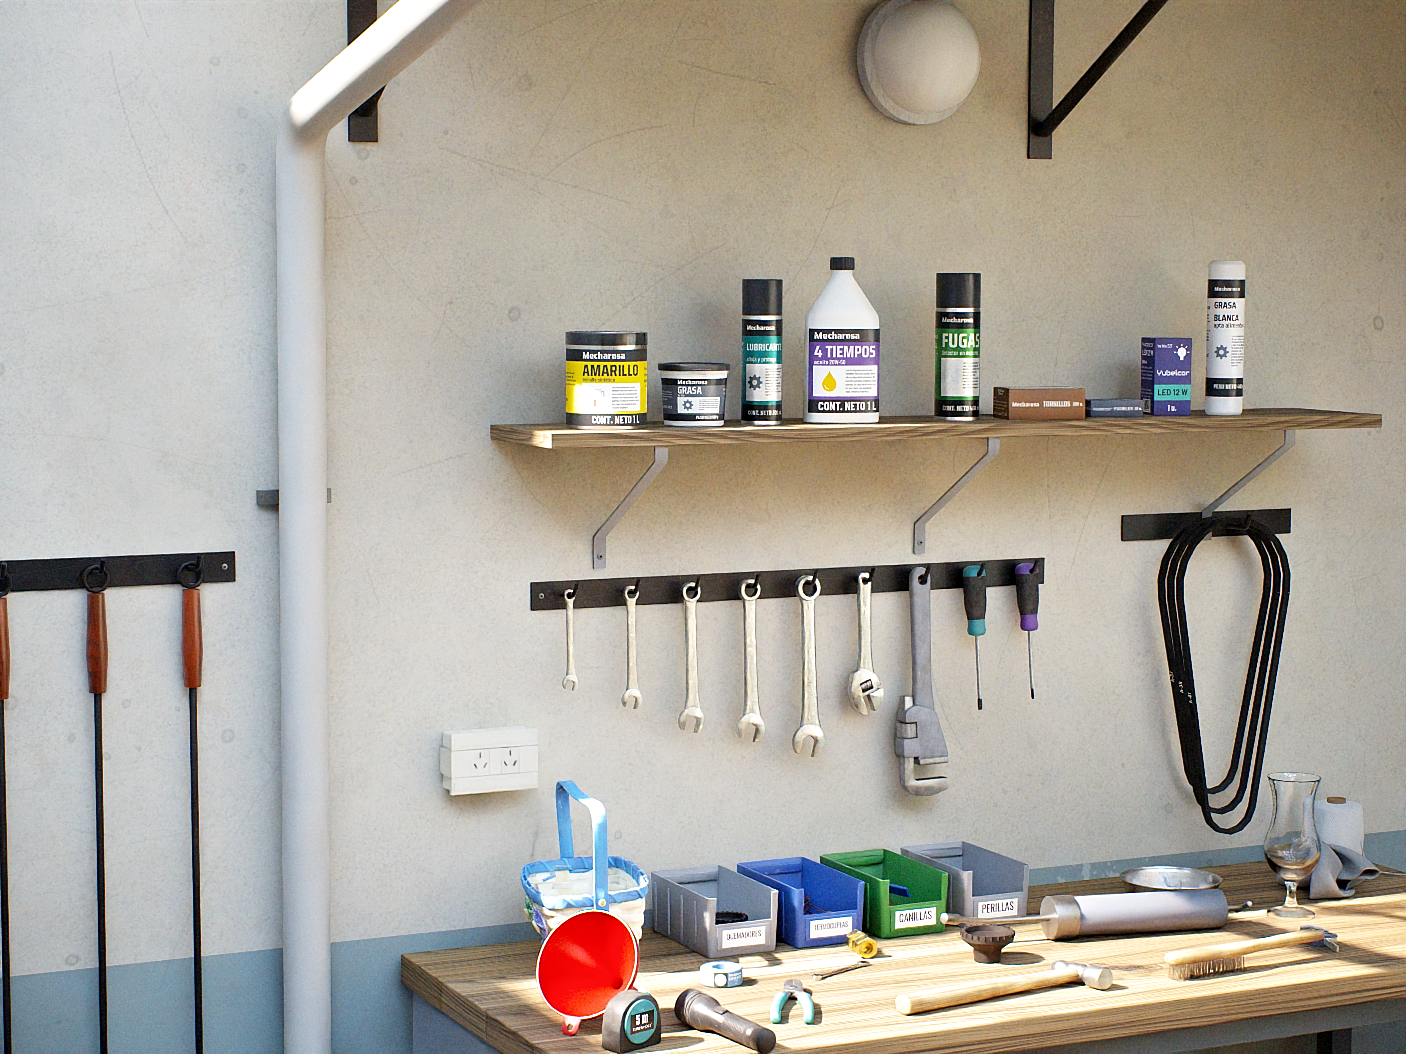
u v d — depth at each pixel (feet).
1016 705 13.835
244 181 11.896
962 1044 11.293
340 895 12.361
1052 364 13.758
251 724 12.115
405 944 12.517
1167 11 13.878
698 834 13.118
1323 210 14.402
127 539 11.806
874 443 13.355
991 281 13.564
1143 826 14.235
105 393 11.712
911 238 13.348
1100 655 14.030
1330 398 14.525
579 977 11.392
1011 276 13.611
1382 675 14.832
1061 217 13.708
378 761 12.386
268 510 12.066
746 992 11.796
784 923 12.638
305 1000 12.073
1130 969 12.211
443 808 12.541
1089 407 13.346
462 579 12.488
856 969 12.194
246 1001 12.212
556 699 12.739
